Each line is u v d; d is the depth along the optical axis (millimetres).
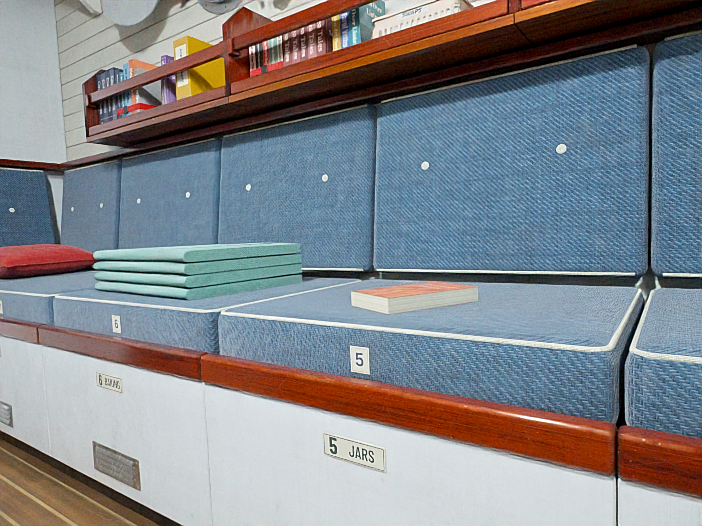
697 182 836
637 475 434
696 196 836
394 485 594
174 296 953
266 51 1355
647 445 427
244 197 1501
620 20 901
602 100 928
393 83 1188
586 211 936
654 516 434
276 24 1239
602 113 927
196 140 1687
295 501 696
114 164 1956
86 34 2127
